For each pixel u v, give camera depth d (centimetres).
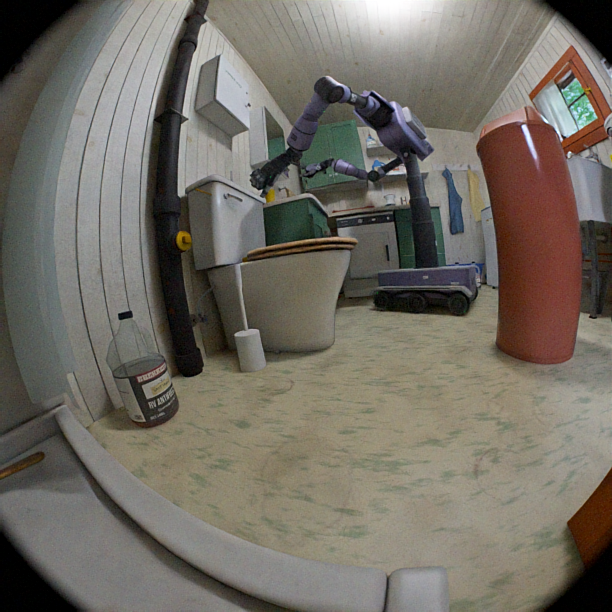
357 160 219.6
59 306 25.1
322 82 66.7
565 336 35.0
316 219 132.1
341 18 67.7
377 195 248.4
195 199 76.5
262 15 62.5
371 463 29.7
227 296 88.6
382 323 116.2
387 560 12.7
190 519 13.0
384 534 16.5
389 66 116.0
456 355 62.3
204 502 22.5
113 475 15.6
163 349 68.9
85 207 38.1
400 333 95.0
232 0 43.2
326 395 54.1
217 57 65.5
